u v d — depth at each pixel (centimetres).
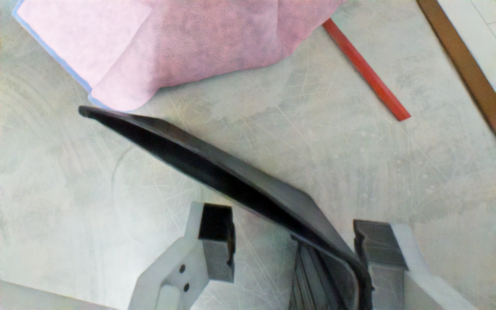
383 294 9.7
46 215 25.6
